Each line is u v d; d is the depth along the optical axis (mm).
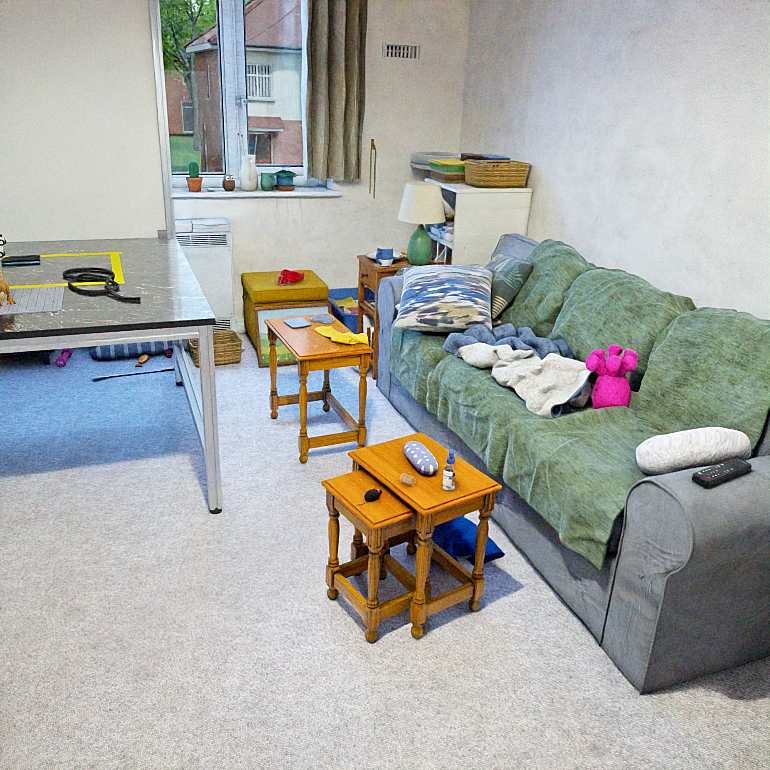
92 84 3031
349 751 1691
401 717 1788
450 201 3953
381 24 3999
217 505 2575
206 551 2376
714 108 2538
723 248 2562
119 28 2988
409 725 1767
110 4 2945
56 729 1714
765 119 2346
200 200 4031
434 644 2025
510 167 3590
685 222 2722
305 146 3982
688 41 2620
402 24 4037
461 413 2652
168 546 2392
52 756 1646
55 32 2916
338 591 2178
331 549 2105
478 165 3537
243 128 4110
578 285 2848
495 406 2450
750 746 1751
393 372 3307
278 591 2206
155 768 1629
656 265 2893
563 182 3437
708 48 2537
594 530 1946
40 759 1638
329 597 2172
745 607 1893
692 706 1858
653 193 2868
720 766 1695
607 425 2301
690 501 1667
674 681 1908
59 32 2920
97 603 2123
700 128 2607
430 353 2910
